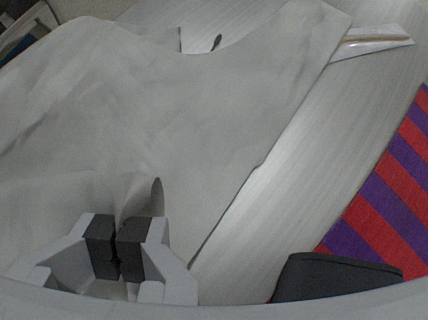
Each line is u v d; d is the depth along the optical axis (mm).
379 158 179
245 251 160
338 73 203
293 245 161
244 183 173
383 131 187
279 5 227
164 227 89
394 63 210
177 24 217
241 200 170
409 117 187
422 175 171
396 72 206
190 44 209
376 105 194
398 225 160
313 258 132
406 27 229
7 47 1374
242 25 217
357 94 197
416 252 153
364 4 236
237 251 160
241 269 156
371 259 153
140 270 85
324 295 122
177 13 222
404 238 156
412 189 168
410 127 184
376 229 159
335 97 195
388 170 172
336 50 210
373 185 169
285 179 174
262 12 223
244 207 169
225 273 156
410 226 159
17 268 61
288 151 180
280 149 181
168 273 68
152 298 59
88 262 83
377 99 196
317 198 170
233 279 154
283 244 161
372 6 236
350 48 211
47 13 1458
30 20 785
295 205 169
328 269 127
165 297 60
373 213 163
